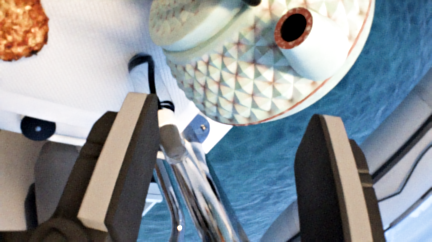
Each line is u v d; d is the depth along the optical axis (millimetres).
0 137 1130
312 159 67
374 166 1000
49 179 688
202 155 426
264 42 124
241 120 164
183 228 520
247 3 108
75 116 306
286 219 1275
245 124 164
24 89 247
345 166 56
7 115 304
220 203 371
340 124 65
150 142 70
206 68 149
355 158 63
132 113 62
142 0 238
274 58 126
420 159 846
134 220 59
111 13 234
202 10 126
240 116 162
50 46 229
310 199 64
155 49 285
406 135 918
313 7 112
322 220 55
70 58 249
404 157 907
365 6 113
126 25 251
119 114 62
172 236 516
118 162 52
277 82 133
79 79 272
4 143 1129
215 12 122
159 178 578
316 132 67
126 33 257
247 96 145
